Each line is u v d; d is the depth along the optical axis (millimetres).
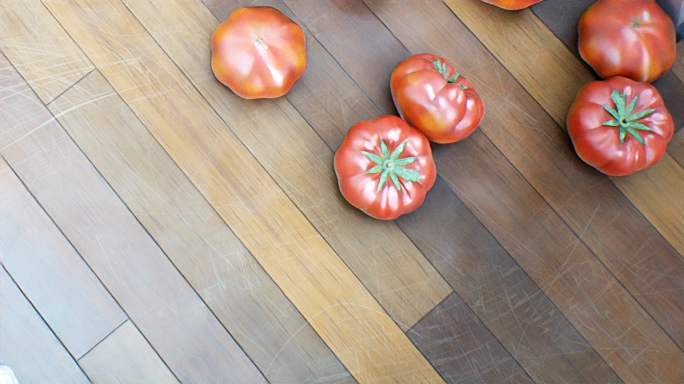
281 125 1350
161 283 1295
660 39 1324
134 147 1341
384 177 1279
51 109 1353
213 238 1311
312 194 1326
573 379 1269
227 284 1296
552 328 1284
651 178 1335
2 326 1280
